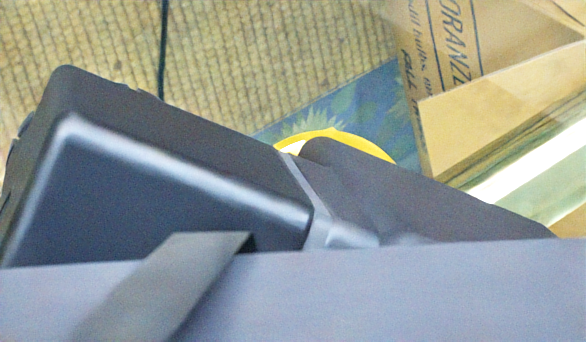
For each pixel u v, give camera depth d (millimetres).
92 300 74
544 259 76
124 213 121
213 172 122
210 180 122
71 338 61
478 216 152
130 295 68
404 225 127
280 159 142
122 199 121
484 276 74
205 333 68
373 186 141
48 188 120
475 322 67
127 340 60
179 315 64
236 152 135
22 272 80
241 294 73
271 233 123
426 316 68
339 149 157
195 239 81
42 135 124
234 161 130
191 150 126
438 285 73
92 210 121
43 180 120
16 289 77
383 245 125
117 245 122
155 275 72
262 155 139
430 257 78
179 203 121
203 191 122
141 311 65
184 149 125
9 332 70
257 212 122
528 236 153
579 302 69
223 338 67
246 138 145
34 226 120
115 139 120
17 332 70
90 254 121
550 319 67
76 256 121
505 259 77
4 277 79
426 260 77
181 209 122
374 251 79
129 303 66
